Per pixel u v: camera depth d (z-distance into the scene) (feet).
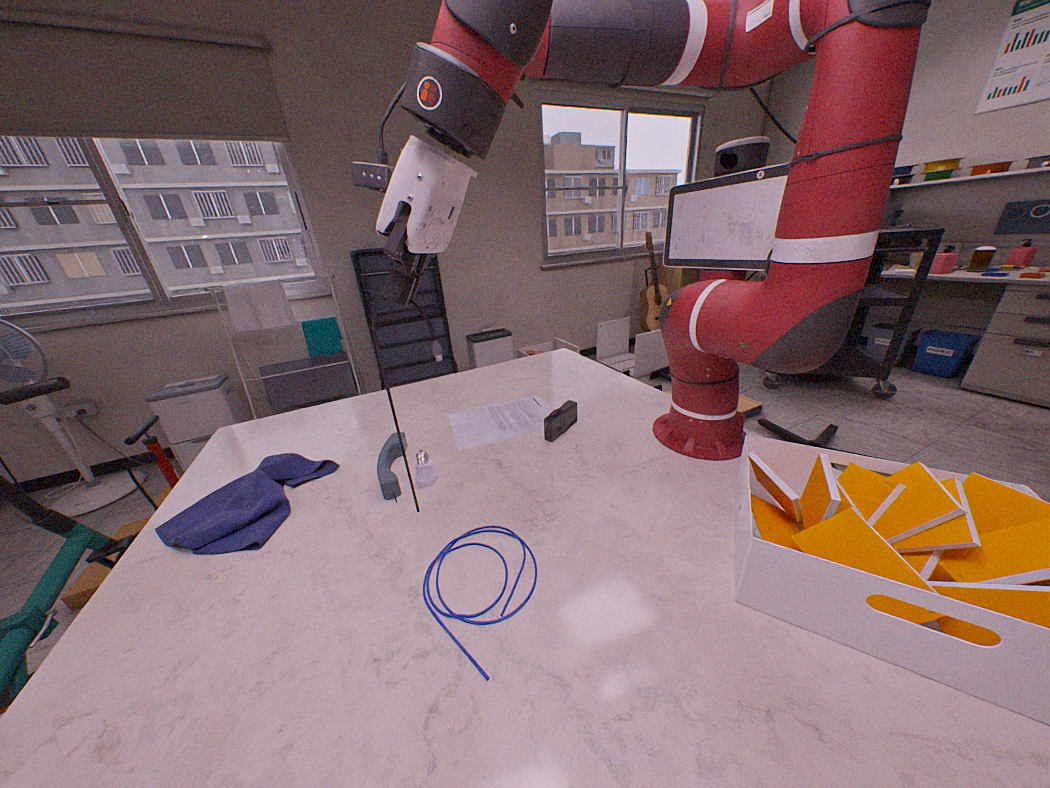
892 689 1.180
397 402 3.715
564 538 1.879
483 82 1.003
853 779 0.999
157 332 6.630
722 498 2.059
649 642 1.375
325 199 7.071
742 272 2.096
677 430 2.580
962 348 7.606
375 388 8.772
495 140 8.076
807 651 1.303
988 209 7.788
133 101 5.546
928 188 8.517
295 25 6.078
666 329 2.234
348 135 6.892
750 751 1.070
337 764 1.116
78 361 6.293
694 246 2.252
